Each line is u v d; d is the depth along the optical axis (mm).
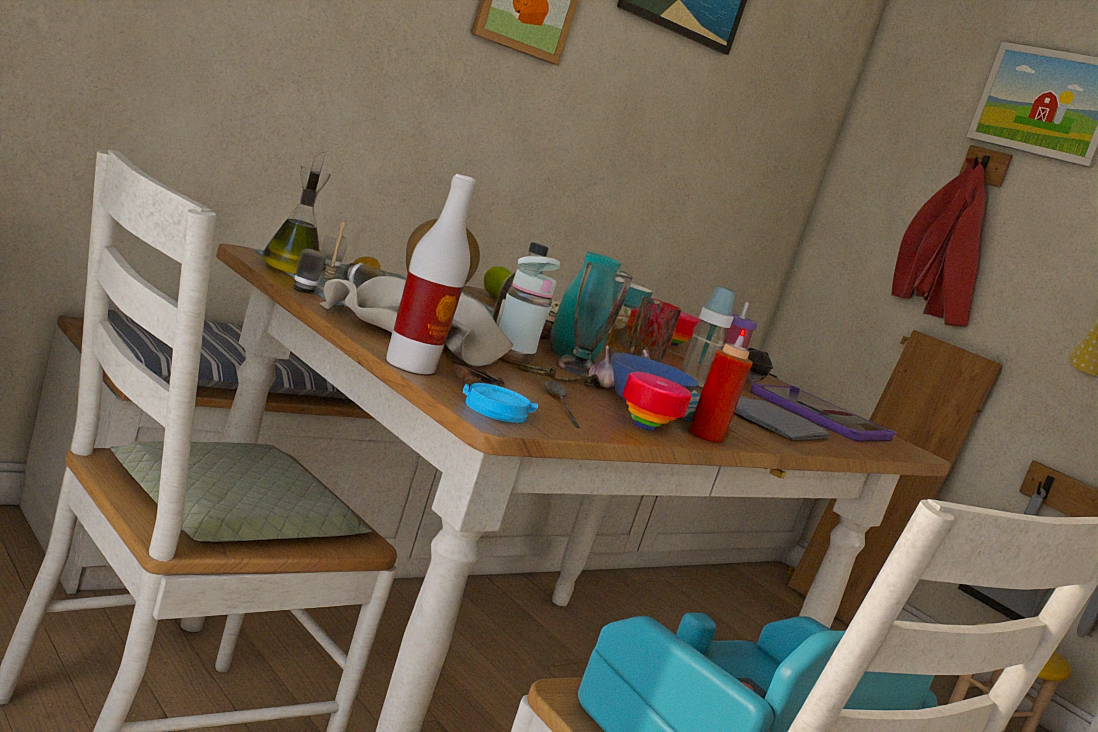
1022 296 3168
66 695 1829
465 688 2261
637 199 3241
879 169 3572
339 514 1684
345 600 1664
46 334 2333
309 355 1863
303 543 1633
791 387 2333
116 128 2271
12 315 2276
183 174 2392
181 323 1355
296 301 1757
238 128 2431
